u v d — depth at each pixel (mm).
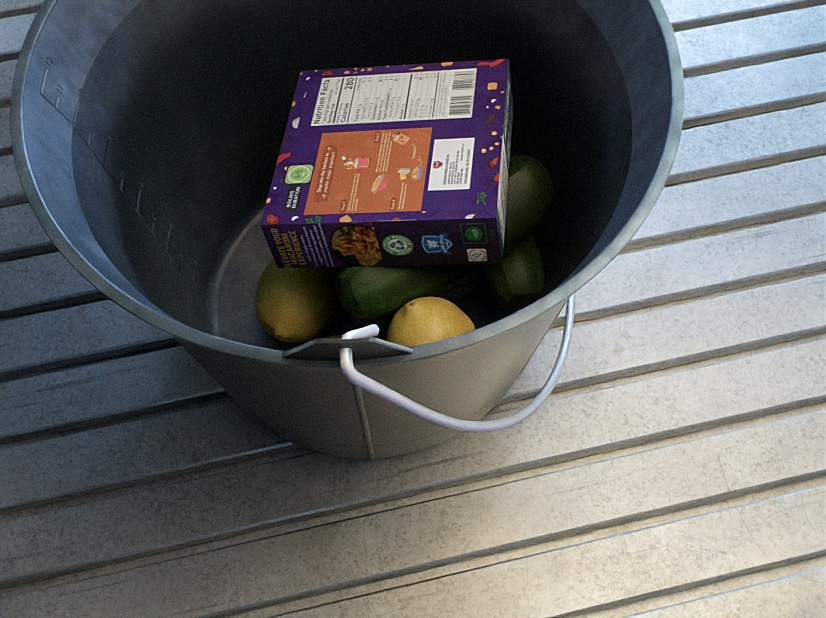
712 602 605
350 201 557
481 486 654
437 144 575
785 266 717
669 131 476
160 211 629
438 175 559
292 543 624
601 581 612
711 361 695
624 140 533
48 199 468
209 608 606
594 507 634
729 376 676
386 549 622
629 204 476
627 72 535
